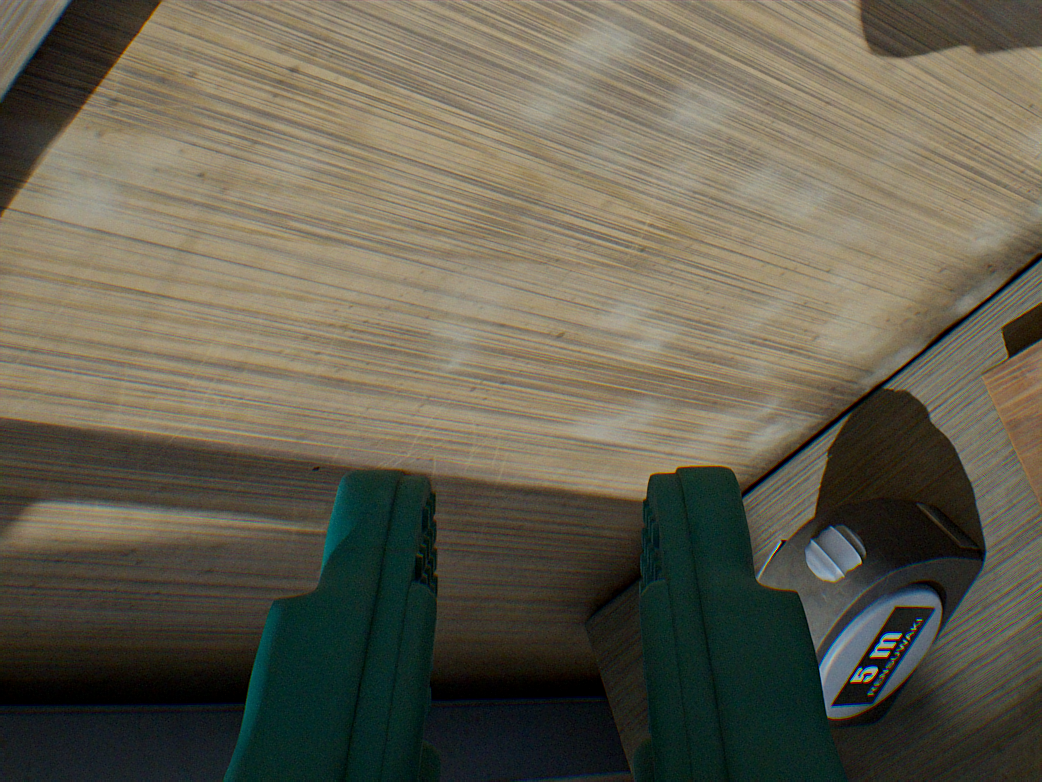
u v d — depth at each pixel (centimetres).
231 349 34.2
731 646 12.6
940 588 41.3
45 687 43.7
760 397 46.3
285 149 29.8
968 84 37.2
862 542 39.9
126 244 30.2
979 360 45.3
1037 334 44.1
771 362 44.7
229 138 29.0
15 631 40.5
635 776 14.0
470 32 29.2
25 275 29.8
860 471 47.1
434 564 15.7
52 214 28.8
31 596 39.4
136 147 28.2
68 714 42.6
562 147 33.1
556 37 30.3
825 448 48.5
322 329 34.9
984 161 40.4
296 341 34.9
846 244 41.0
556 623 54.5
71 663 43.2
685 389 44.0
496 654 54.7
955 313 46.9
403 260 34.1
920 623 40.8
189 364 34.1
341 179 31.1
